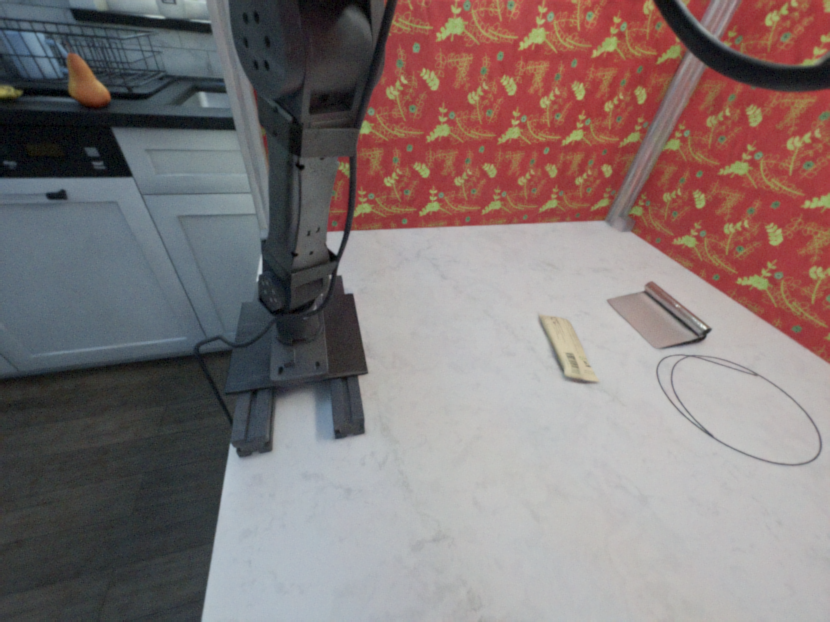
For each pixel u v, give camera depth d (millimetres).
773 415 540
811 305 662
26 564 858
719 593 353
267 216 772
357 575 338
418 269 771
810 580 370
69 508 958
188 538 929
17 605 801
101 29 1100
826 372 628
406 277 743
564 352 580
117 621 795
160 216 961
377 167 793
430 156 807
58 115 752
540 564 359
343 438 447
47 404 1188
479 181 882
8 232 896
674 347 644
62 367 1287
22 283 987
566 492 419
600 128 870
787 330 700
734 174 762
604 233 1008
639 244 972
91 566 866
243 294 1205
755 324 724
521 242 917
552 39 712
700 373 597
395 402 496
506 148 842
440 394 514
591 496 418
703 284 832
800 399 571
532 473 433
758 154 717
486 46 690
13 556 868
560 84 775
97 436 1119
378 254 806
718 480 448
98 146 824
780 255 699
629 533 390
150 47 1156
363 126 729
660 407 532
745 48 720
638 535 389
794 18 644
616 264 871
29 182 834
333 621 311
